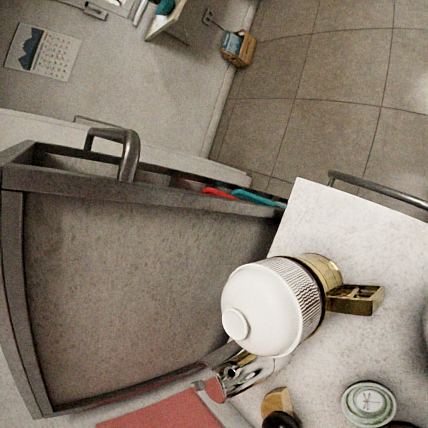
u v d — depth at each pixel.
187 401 0.441
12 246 0.160
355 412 0.238
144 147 1.008
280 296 0.205
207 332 0.470
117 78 1.257
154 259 0.297
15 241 0.161
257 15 1.602
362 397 0.240
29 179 0.155
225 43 1.570
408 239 0.243
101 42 1.082
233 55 1.561
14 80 0.861
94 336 0.276
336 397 0.278
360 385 0.239
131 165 0.215
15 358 0.186
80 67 1.080
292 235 0.394
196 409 0.423
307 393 0.320
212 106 1.815
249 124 1.639
